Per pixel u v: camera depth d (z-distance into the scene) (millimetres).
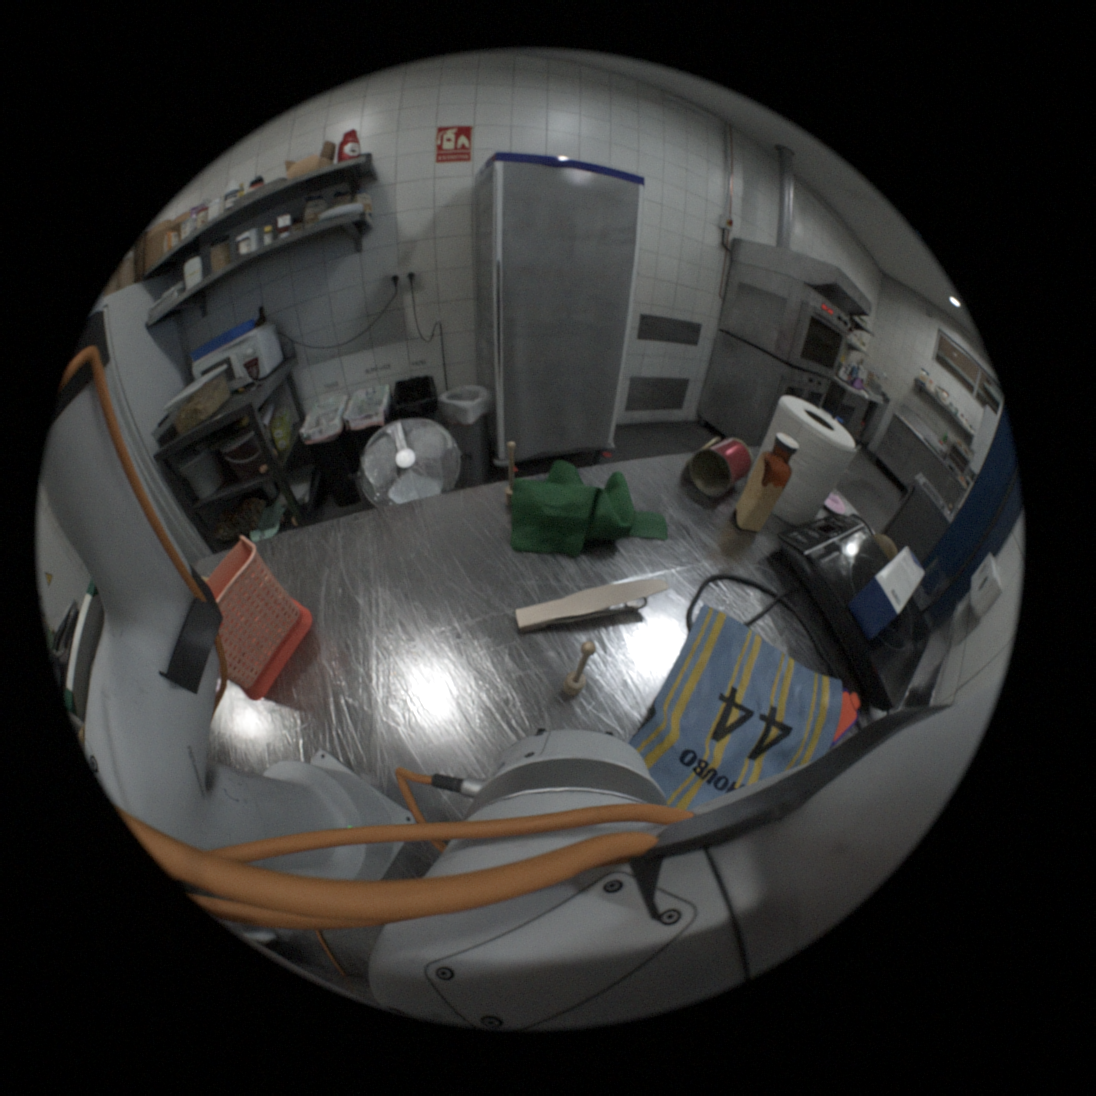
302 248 907
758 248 1213
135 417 585
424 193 930
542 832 52
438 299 1445
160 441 754
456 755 277
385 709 303
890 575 260
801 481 454
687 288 1701
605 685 332
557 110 573
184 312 729
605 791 75
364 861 142
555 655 357
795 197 896
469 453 1516
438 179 882
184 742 62
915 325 1258
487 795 85
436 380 1809
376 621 376
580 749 121
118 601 51
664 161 891
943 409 1378
